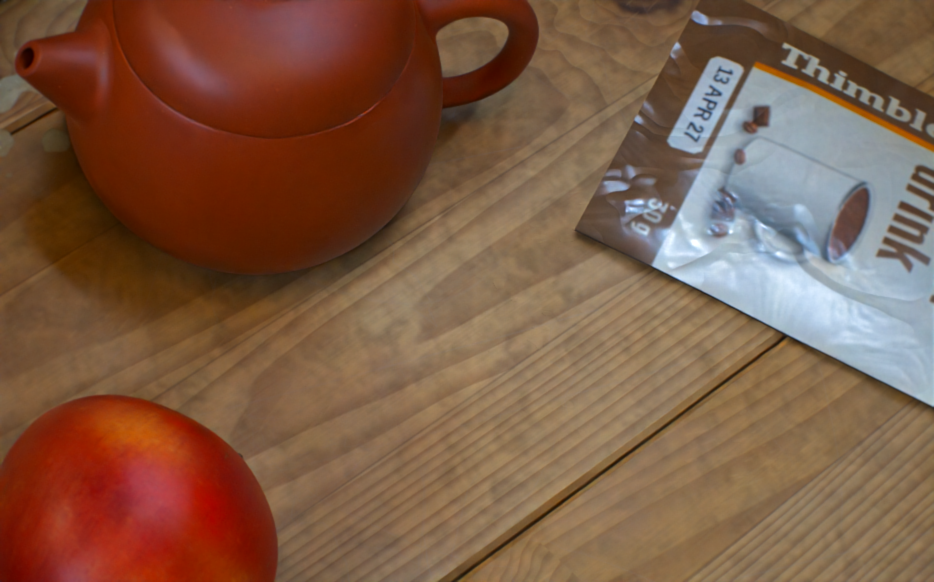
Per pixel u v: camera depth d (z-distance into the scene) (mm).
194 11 494
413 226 560
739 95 587
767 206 571
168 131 499
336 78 496
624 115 587
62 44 503
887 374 557
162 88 495
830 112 588
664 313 559
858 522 539
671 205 568
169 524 436
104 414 450
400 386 537
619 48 598
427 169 569
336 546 514
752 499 538
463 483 527
